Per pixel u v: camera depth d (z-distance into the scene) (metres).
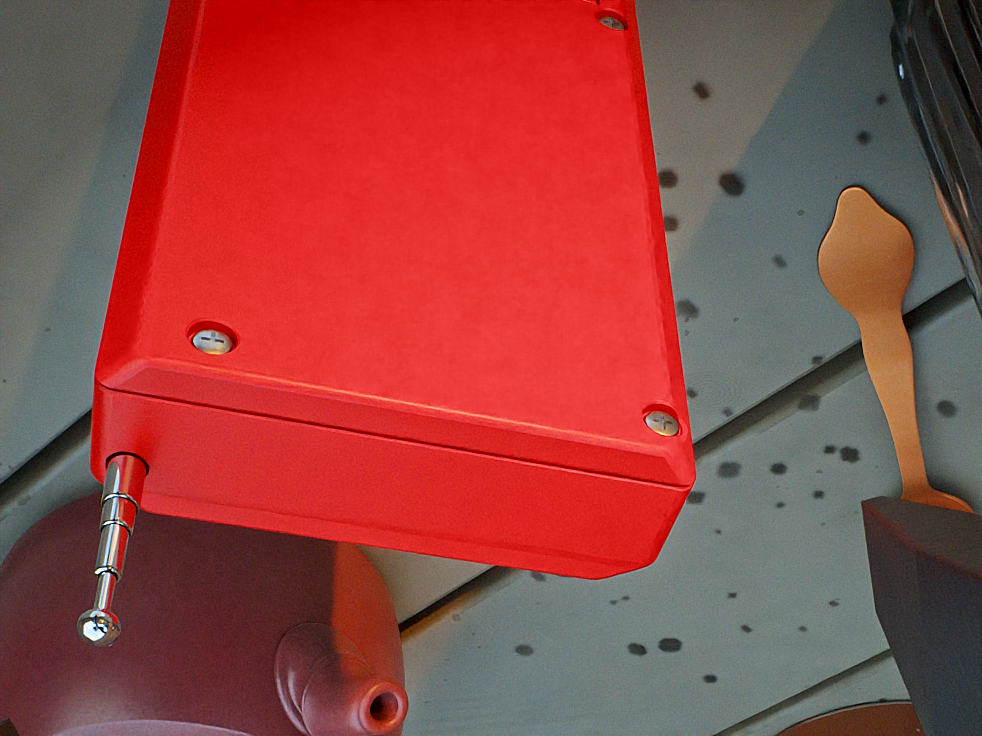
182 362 0.146
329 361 0.152
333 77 0.180
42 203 0.268
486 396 0.155
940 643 0.095
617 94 0.196
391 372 0.153
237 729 0.294
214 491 0.160
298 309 0.155
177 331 0.148
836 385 0.312
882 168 0.271
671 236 0.280
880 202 0.276
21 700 0.296
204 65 0.175
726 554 0.352
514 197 0.177
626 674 0.388
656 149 0.265
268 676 0.299
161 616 0.295
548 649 0.378
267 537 0.314
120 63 0.247
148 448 0.154
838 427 0.321
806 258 0.286
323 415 0.152
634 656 0.382
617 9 0.209
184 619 0.296
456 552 0.169
